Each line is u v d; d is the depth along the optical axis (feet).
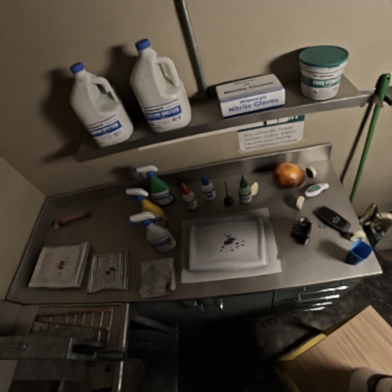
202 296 2.938
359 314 2.495
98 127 2.573
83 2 2.039
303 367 2.348
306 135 3.419
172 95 2.337
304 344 4.566
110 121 2.543
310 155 3.626
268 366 4.501
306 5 2.088
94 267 3.537
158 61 2.206
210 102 2.860
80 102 2.316
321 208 3.145
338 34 2.286
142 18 2.172
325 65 2.057
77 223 4.247
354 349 2.319
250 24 2.233
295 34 2.299
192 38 2.282
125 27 2.231
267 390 4.259
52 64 2.484
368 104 2.956
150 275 3.214
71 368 2.474
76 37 2.277
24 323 3.215
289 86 2.691
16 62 2.441
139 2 2.059
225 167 3.835
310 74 2.223
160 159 3.790
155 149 3.619
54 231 4.283
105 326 2.950
